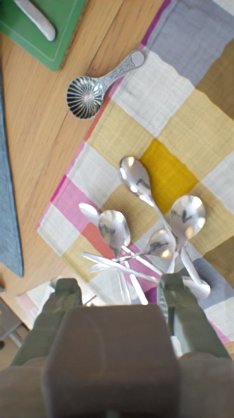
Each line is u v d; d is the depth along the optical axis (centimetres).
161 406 5.2
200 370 7.7
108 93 21.9
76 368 5.3
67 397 5.1
